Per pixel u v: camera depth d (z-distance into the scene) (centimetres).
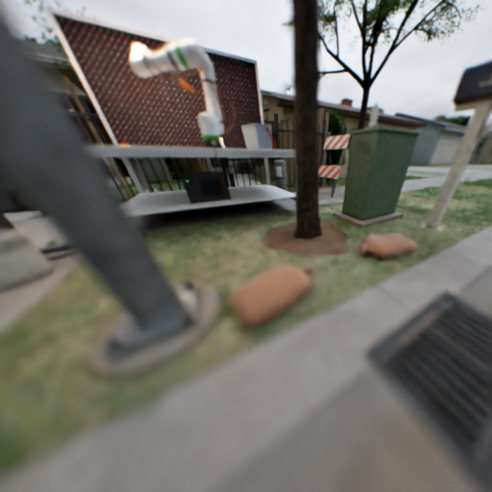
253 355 62.2
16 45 32.6
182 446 43.1
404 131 154.0
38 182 38.3
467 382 57.0
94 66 166.7
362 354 63.7
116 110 185.4
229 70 213.5
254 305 72.2
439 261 119.3
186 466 40.4
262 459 41.7
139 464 40.5
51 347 65.6
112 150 118.1
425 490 38.1
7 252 89.1
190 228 174.8
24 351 64.7
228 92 222.5
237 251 129.2
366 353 65.1
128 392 51.9
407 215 217.8
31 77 34.4
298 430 46.1
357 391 53.9
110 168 621.8
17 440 43.5
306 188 128.8
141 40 172.8
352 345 66.5
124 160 201.7
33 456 41.4
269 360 60.9
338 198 299.4
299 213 143.2
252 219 199.9
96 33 159.3
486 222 194.0
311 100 100.8
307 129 108.6
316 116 107.5
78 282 99.3
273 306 73.9
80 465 40.1
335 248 136.6
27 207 220.1
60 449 42.1
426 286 96.8
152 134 206.7
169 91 197.5
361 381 56.3
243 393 52.6
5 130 33.5
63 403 50.6
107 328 70.0
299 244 142.1
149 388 53.9
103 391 53.7
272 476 39.6
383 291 92.3
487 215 212.8
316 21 85.9
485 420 49.4
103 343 64.3
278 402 51.0
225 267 114.2
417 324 76.6
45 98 36.2
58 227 43.8
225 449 42.8
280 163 277.5
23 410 49.7
